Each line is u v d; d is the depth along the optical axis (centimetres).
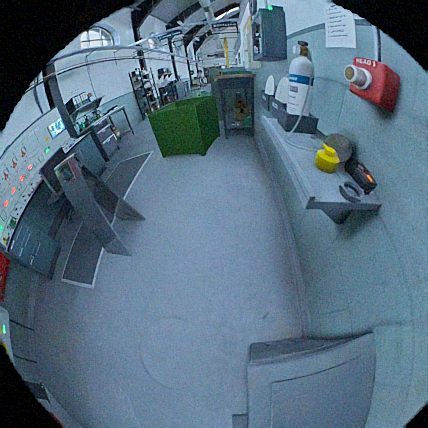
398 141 13.6
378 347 19.2
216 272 91.0
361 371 16.4
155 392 52.2
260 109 125.3
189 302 82.3
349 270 36.6
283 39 28.4
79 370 47.6
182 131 136.8
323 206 24.3
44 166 62.1
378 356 17.9
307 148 33.1
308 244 66.6
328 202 23.4
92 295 83.9
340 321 38.3
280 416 14.6
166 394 52.3
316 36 13.6
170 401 49.7
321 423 11.4
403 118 9.6
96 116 147.1
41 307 69.7
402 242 17.8
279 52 36.5
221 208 116.7
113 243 91.2
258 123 148.8
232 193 124.5
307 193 23.1
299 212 74.8
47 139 70.2
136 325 74.6
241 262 93.3
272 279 86.4
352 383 15.4
